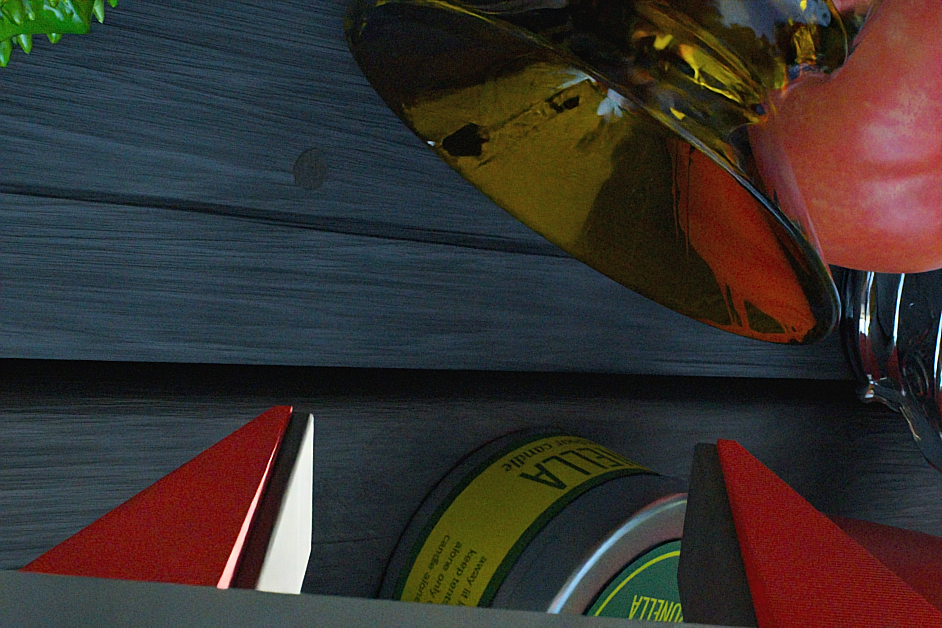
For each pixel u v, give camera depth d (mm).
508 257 320
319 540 306
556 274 332
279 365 316
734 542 116
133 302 258
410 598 313
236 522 109
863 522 415
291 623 68
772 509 118
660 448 379
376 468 311
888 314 402
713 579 115
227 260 269
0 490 251
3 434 248
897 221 305
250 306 276
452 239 306
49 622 67
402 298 302
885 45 288
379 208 290
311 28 267
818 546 112
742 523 116
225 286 270
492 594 299
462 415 325
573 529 298
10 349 245
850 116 293
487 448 329
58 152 240
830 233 314
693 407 387
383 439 310
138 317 259
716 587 114
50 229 243
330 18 269
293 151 272
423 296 305
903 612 103
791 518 117
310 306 286
